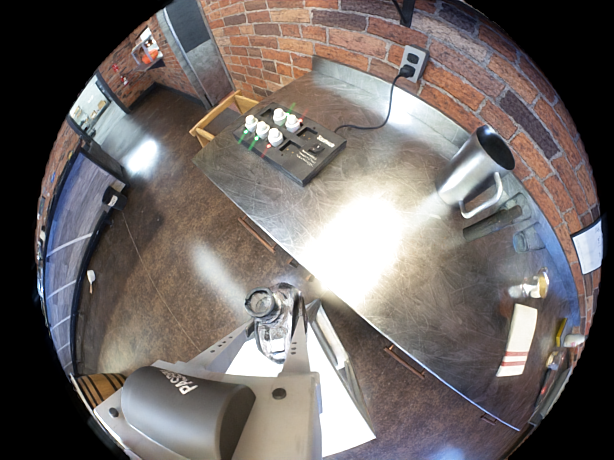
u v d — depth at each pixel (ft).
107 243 4.847
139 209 5.041
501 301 1.157
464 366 1.064
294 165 1.374
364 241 1.334
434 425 3.148
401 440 3.122
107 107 9.883
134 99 6.979
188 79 4.424
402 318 1.196
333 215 1.389
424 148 1.515
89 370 3.368
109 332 4.006
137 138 6.182
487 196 1.382
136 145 6.029
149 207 5.015
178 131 5.823
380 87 1.576
